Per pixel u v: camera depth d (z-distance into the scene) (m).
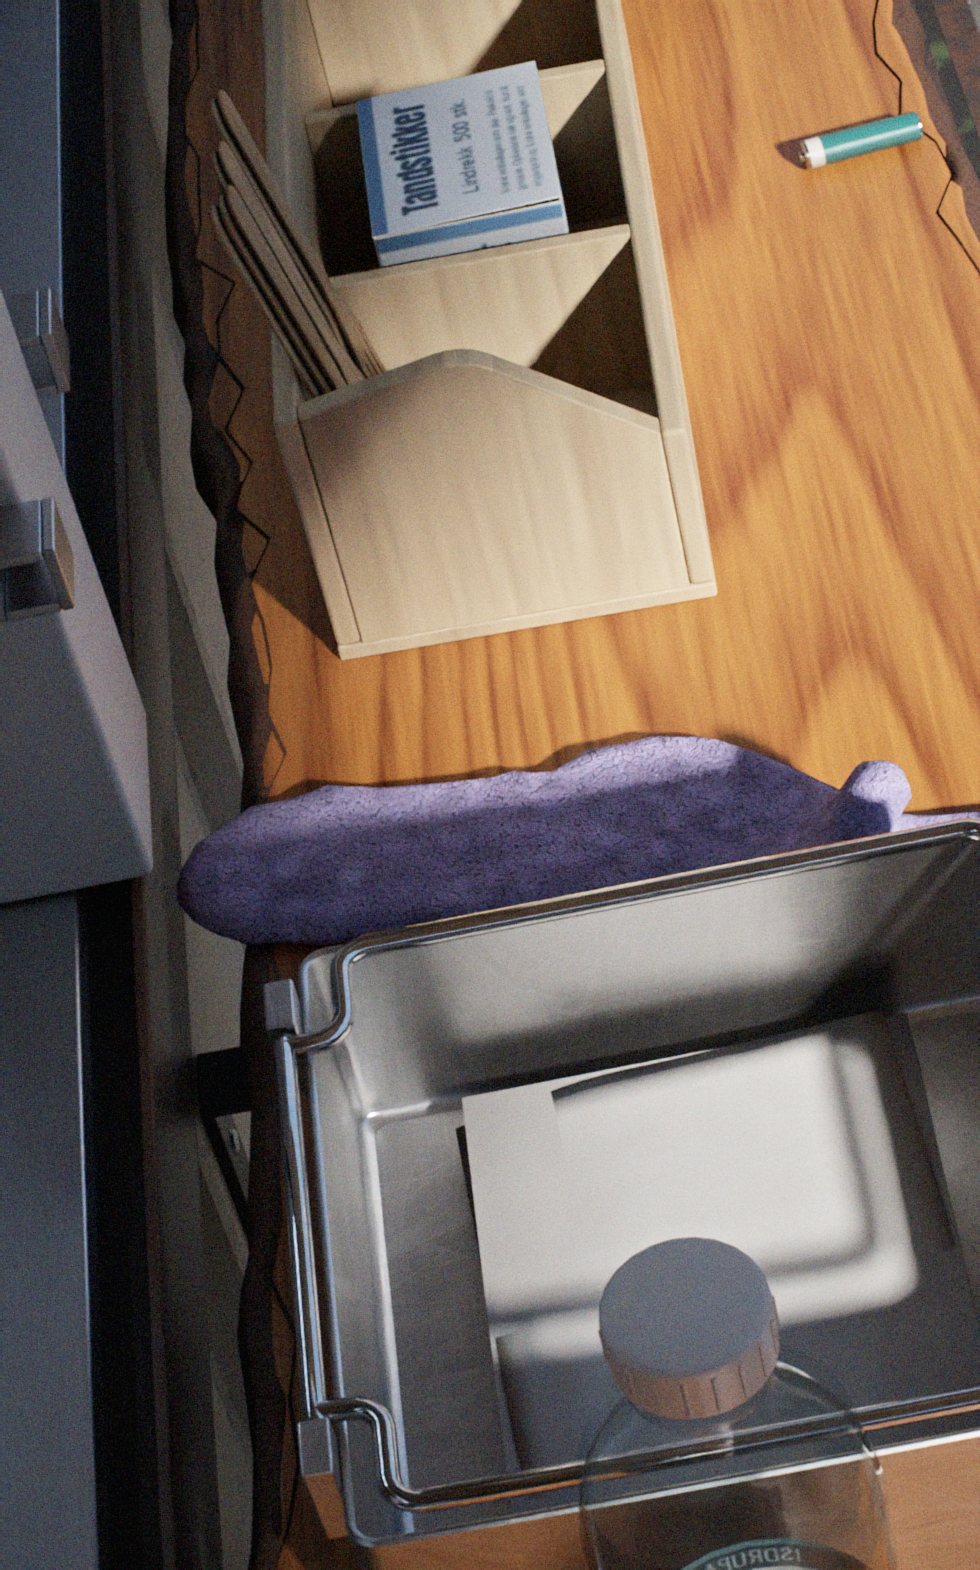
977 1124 0.993
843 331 1.239
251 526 1.224
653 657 1.147
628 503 1.131
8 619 0.985
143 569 1.221
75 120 1.393
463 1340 0.975
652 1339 0.700
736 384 1.230
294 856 1.104
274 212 1.142
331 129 1.260
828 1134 0.983
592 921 0.986
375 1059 1.017
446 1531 0.852
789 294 1.257
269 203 1.140
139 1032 1.053
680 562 1.150
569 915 0.972
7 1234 1.009
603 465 1.120
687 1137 0.991
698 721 1.125
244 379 1.278
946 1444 0.846
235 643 1.190
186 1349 1.005
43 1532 0.938
